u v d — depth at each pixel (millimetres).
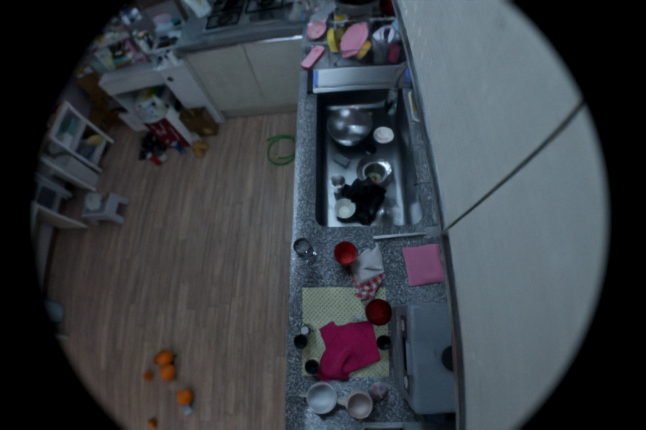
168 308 1842
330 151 1398
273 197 2062
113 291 1932
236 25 1564
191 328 1776
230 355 1689
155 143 2337
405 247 975
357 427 787
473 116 271
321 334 892
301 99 1279
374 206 1189
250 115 2378
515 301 205
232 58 1727
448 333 583
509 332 211
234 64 1777
